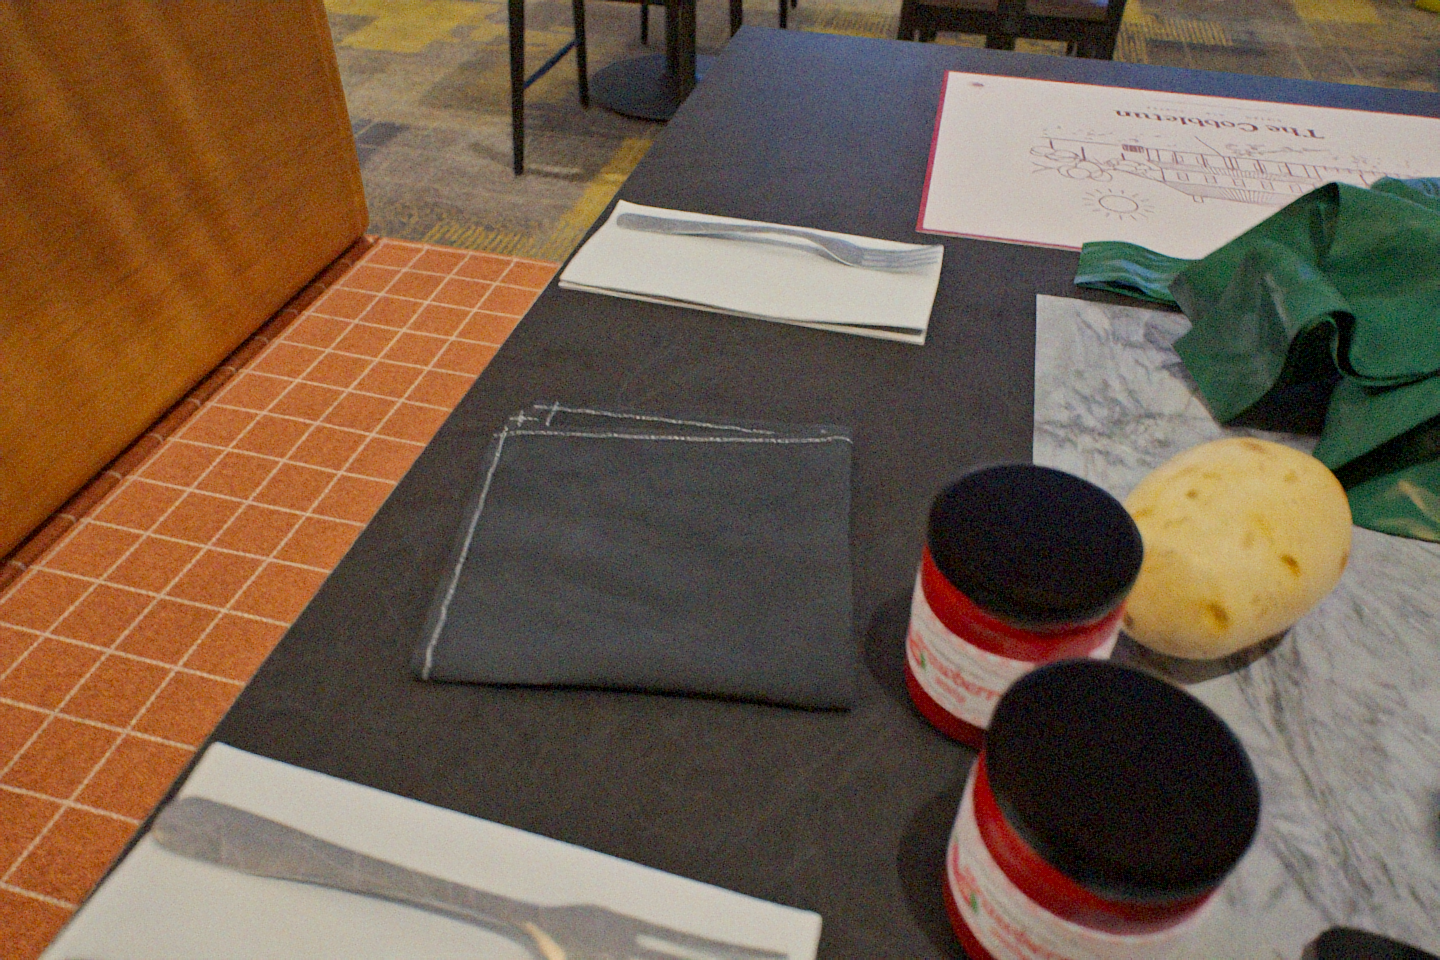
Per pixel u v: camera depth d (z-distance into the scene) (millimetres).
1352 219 441
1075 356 521
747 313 545
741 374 505
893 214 641
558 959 275
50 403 801
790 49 877
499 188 2327
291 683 356
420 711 348
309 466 907
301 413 962
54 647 743
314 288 1136
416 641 372
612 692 356
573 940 280
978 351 524
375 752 336
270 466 905
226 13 911
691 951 284
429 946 284
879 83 818
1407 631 383
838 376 505
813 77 826
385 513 423
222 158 940
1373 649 376
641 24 3071
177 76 867
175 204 892
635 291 555
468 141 2526
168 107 865
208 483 886
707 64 2909
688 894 297
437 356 1044
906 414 482
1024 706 257
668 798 325
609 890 297
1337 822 321
